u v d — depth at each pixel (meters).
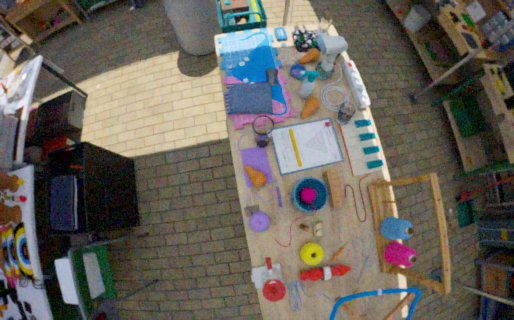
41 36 1.944
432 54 1.714
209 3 1.374
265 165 0.941
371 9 2.116
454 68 1.223
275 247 0.869
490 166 1.569
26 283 0.786
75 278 0.782
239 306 1.467
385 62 1.930
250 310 1.458
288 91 1.006
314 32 1.103
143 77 1.896
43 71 1.329
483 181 1.645
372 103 1.827
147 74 1.904
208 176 1.688
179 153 1.729
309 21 2.042
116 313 1.396
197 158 1.724
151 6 2.143
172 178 1.685
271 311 0.805
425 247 1.531
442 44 1.882
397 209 1.614
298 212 0.899
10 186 0.862
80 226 0.990
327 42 0.779
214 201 1.647
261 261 0.856
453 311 1.361
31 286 0.785
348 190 0.917
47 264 1.490
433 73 1.703
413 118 1.793
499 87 0.999
